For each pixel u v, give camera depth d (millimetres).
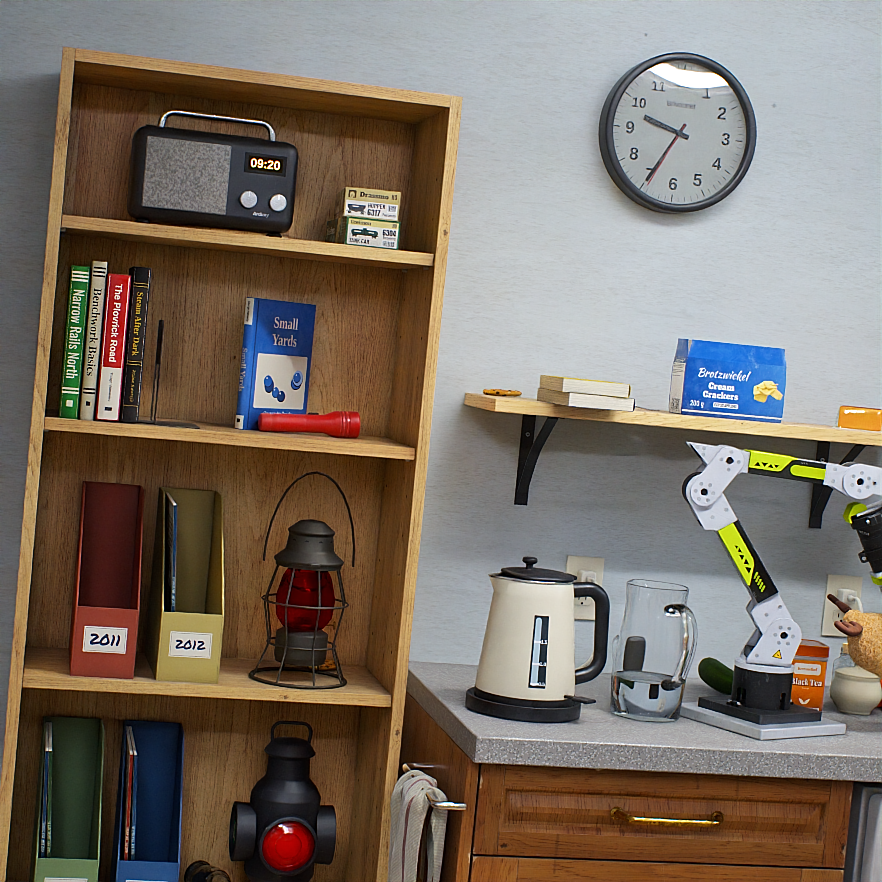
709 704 2986
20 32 3069
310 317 3137
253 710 3210
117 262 3108
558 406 3064
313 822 3052
